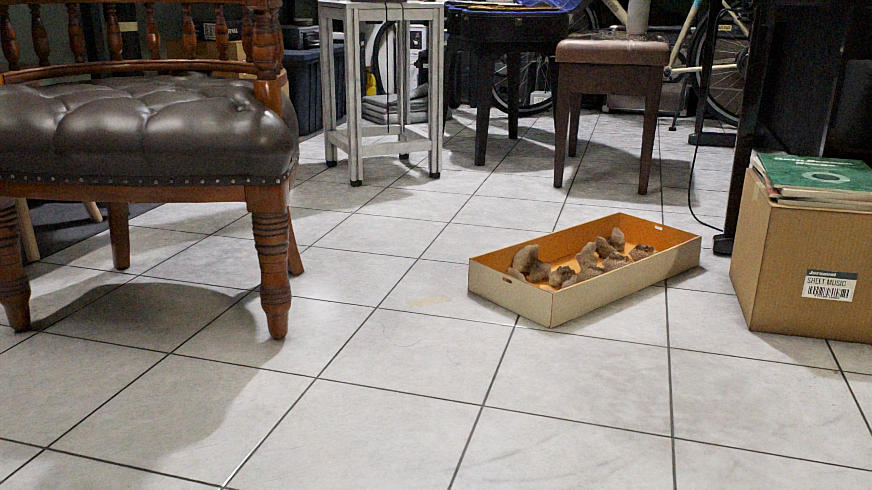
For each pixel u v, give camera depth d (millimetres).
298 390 1224
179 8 3127
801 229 1354
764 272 1398
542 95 3882
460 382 1252
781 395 1221
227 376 1265
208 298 1575
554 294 1425
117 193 1255
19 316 1397
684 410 1175
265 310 1355
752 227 1501
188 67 1585
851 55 1617
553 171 2666
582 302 1496
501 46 2650
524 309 1492
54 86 1421
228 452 1061
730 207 1809
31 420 1134
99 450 1063
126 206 1653
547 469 1030
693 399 1207
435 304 1555
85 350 1350
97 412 1157
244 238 1946
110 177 1244
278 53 1327
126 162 1211
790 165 1515
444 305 1551
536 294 1456
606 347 1377
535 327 1455
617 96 3824
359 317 1492
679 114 3754
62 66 1464
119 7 2406
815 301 1393
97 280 1665
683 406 1186
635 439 1099
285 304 1353
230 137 1199
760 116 3005
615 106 3844
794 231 1358
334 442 1086
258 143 1201
